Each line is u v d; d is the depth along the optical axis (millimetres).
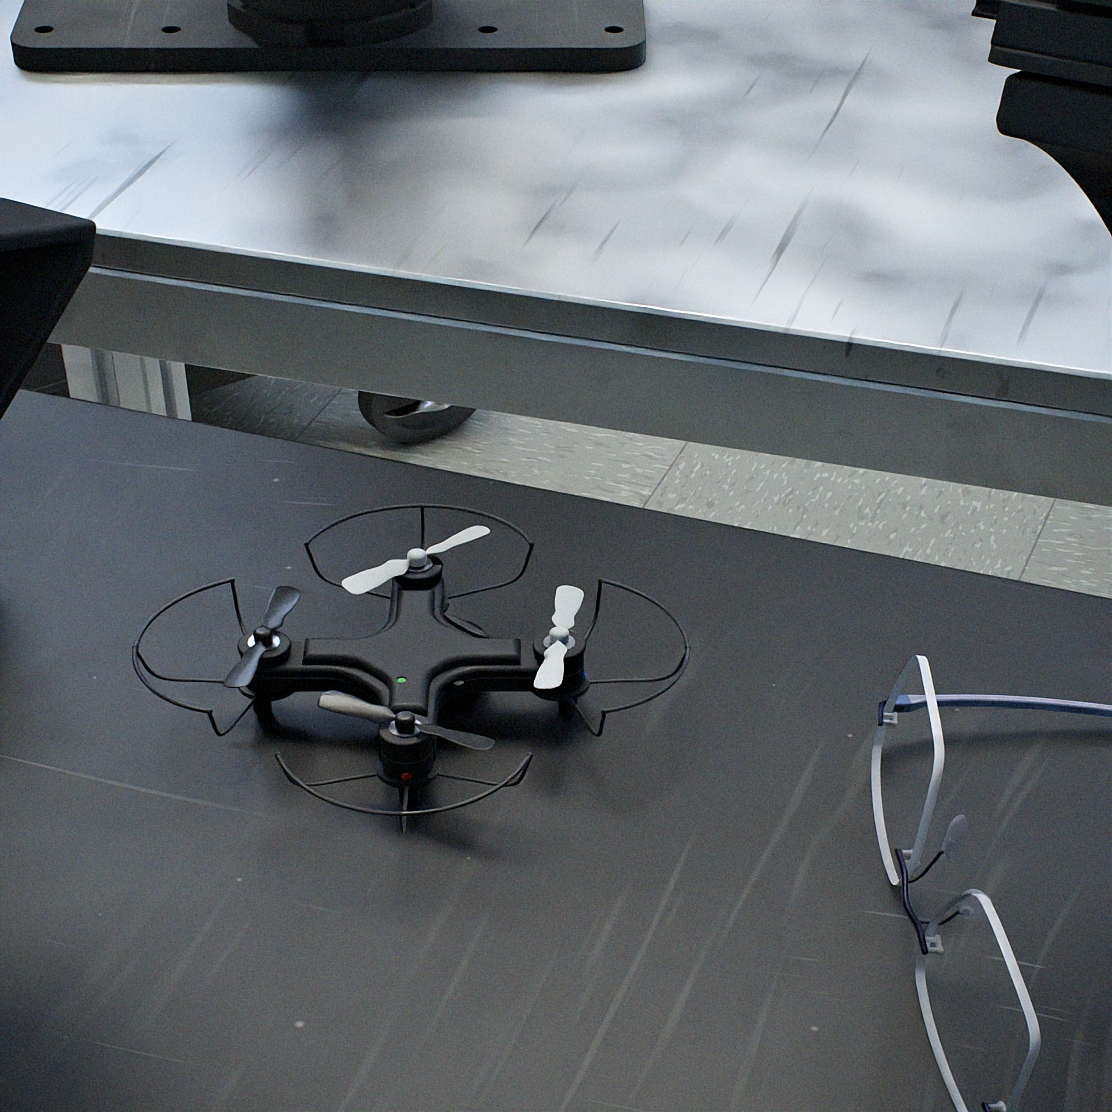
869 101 811
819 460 728
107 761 581
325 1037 512
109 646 616
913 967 529
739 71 829
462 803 536
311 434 2183
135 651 578
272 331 751
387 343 741
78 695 601
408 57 824
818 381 707
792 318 700
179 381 1197
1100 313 703
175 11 843
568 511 664
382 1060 507
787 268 723
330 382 759
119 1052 508
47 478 675
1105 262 727
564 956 531
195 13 842
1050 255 730
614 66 827
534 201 755
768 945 534
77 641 618
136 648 579
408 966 528
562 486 2121
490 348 732
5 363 433
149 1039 511
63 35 827
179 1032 513
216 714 595
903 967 529
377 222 743
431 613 591
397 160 776
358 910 542
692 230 741
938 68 832
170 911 541
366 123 796
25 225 408
